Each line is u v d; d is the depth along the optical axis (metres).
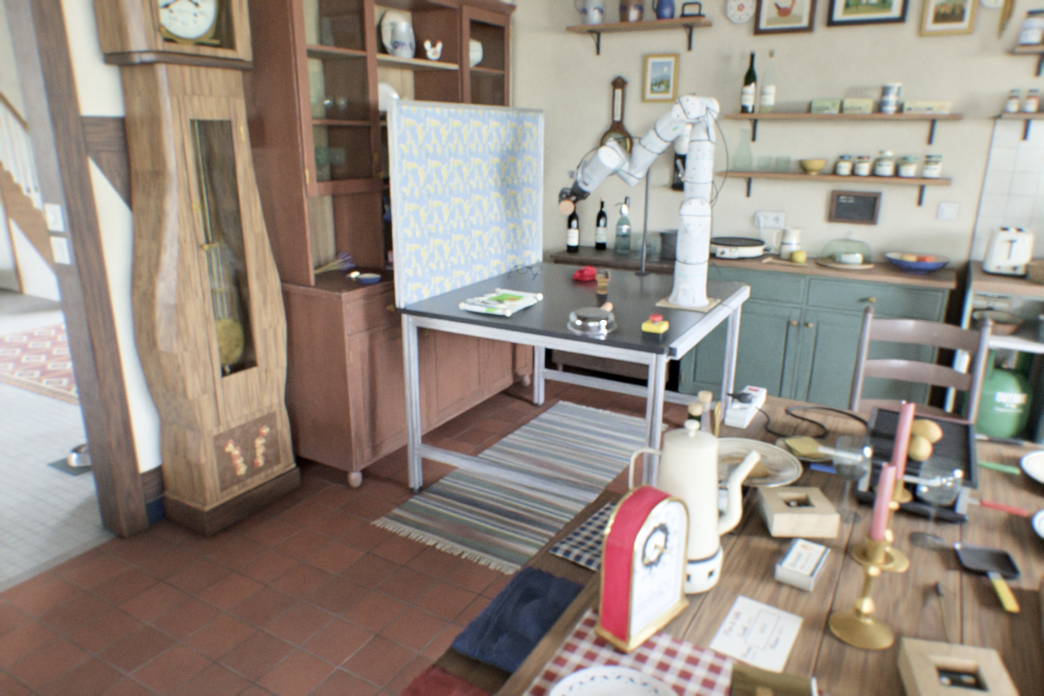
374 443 3.176
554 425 3.794
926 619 1.166
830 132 3.736
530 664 1.058
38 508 2.928
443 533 2.770
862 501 1.531
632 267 4.036
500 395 4.227
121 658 2.110
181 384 2.571
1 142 6.211
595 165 2.952
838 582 1.259
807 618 1.165
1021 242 3.100
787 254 3.783
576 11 4.248
